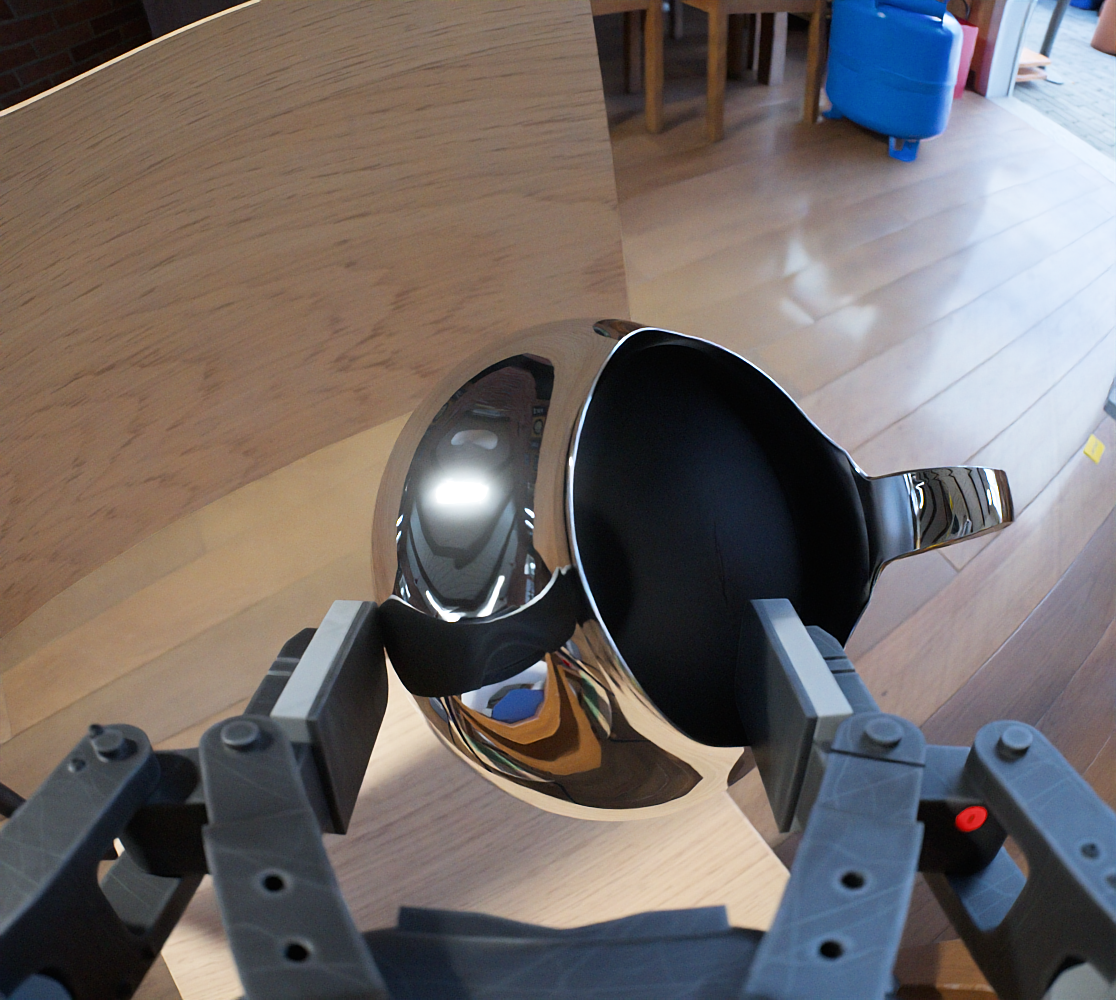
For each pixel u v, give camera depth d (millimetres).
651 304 1331
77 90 178
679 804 131
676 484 190
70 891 53
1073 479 1065
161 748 855
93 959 54
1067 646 886
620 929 59
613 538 190
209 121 217
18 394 228
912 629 930
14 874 50
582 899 359
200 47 195
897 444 1121
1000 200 1615
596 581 185
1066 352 1256
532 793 122
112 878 73
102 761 72
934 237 1479
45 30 1985
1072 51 2908
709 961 53
